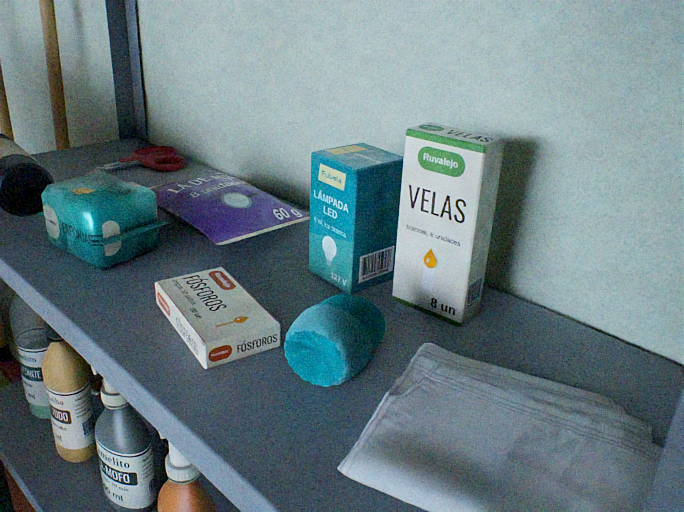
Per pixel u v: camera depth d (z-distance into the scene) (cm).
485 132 56.5
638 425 41.5
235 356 46.8
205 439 39.3
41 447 88.0
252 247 65.3
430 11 57.2
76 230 58.5
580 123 50.1
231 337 46.1
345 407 42.7
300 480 36.6
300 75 71.8
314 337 42.6
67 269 59.3
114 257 59.1
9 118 134.2
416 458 36.8
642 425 41.6
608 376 47.1
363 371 46.5
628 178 48.6
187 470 62.4
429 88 59.6
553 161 52.6
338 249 56.3
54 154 91.6
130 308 53.3
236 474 36.9
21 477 82.9
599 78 48.1
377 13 61.6
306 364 44.4
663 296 49.0
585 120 49.7
